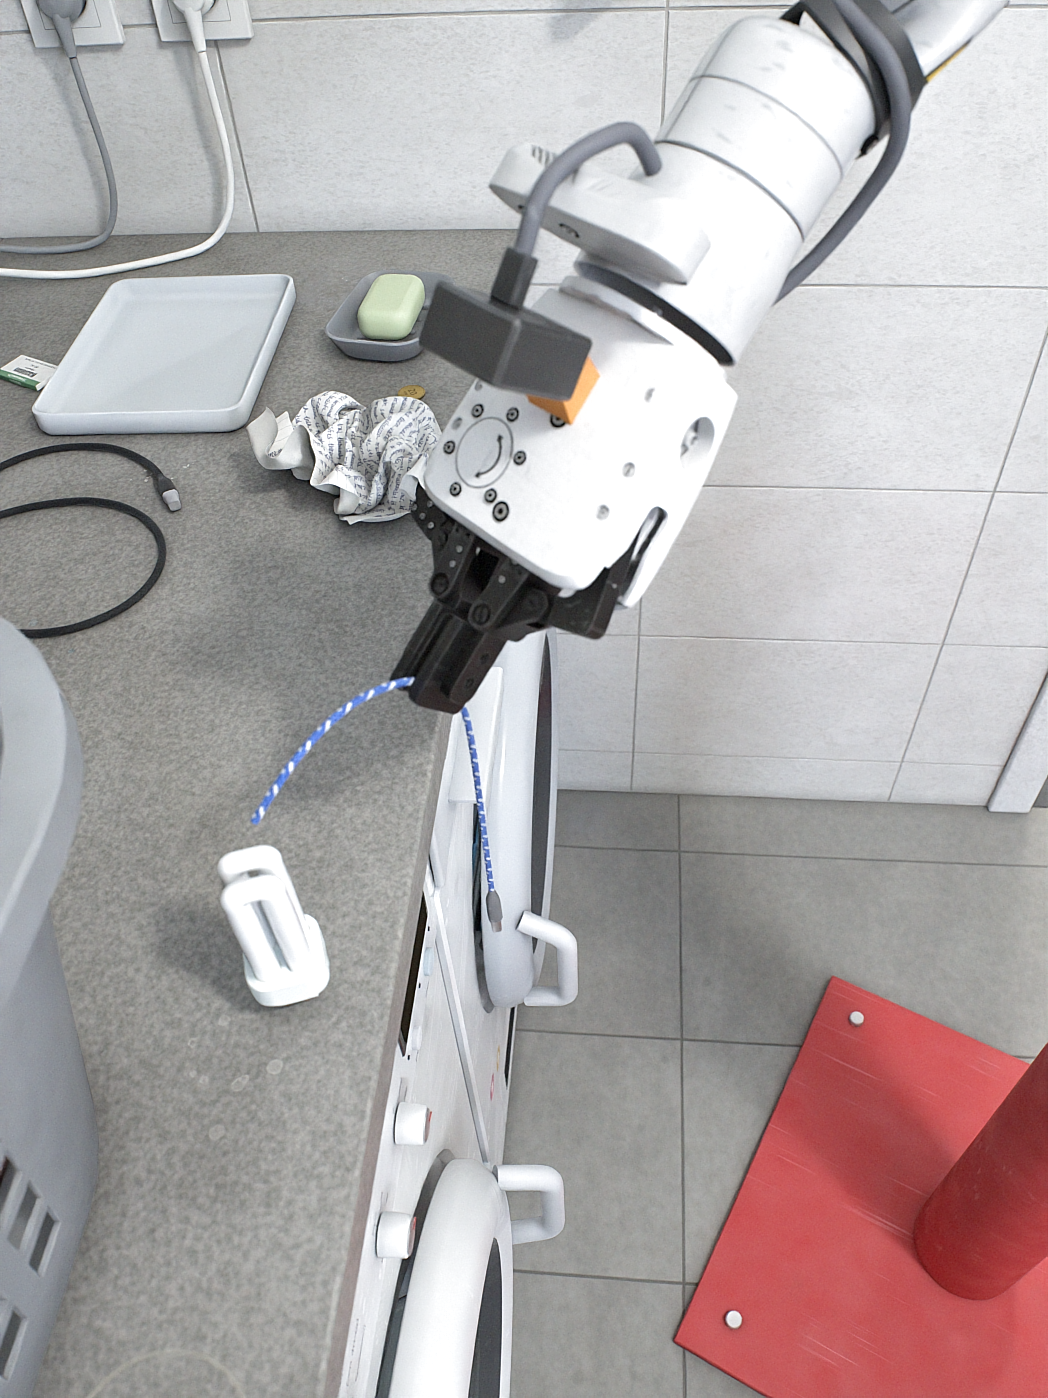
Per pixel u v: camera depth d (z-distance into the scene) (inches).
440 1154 32.84
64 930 21.13
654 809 66.19
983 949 58.75
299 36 36.67
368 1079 18.83
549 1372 46.16
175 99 38.57
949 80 35.91
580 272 16.85
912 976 57.90
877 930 59.88
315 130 39.02
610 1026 56.85
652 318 15.15
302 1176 17.75
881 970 58.24
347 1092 18.69
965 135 37.17
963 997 56.93
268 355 34.63
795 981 58.06
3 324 38.03
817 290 41.95
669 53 36.11
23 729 12.59
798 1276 47.82
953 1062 54.09
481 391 17.00
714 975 58.54
